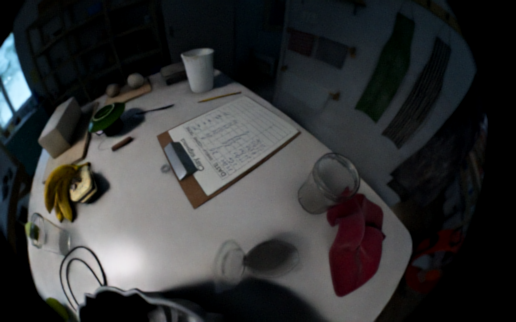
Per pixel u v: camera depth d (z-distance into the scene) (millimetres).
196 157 311
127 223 203
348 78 898
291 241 195
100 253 144
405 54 400
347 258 150
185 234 205
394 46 445
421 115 431
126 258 155
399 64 470
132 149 330
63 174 179
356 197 232
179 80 584
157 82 608
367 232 156
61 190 171
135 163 300
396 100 608
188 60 418
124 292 67
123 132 375
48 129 221
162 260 167
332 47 824
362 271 123
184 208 238
